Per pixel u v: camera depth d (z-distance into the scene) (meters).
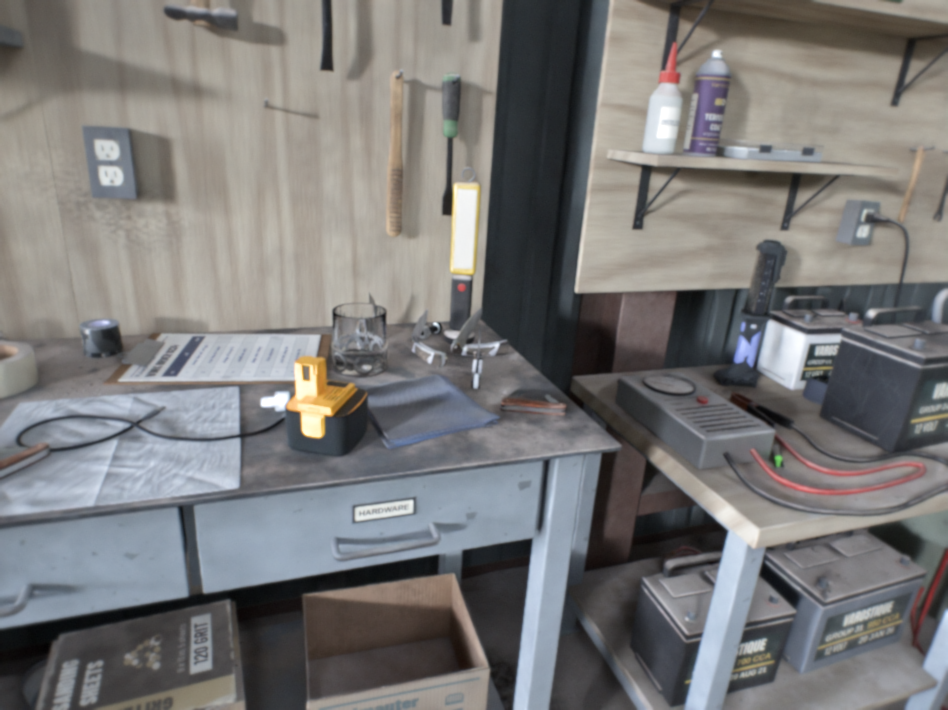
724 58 1.323
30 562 0.682
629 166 1.340
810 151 1.298
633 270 1.437
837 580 1.419
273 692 1.256
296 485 0.708
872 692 1.397
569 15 1.400
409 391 0.954
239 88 1.047
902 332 1.261
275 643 1.371
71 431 0.785
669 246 1.446
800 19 1.321
